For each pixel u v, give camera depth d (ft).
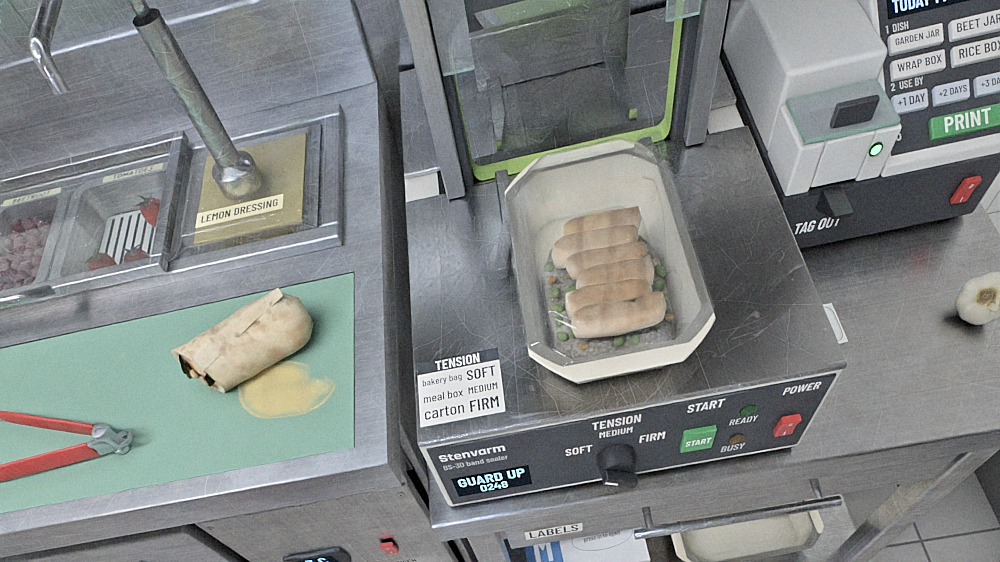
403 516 2.184
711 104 1.966
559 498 1.972
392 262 2.075
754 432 1.761
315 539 2.273
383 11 2.139
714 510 2.370
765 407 1.648
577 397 1.601
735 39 2.186
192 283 2.008
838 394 1.966
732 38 2.210
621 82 2.014
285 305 1.698
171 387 1.838
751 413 1.651
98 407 1.852
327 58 2.200
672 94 1.834
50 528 1.718
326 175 2.059
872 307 2.075
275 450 1.684
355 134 2.188
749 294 1.646
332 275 1.922
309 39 2.141
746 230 1.736
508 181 1.912
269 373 1.797
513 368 1.670
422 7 1.494
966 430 1.852
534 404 1.613
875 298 2.087
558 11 1.999
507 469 1.789
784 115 1.907
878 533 2.876
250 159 1.967
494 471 1.791
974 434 1.850
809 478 1.992
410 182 2.070
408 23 1.520
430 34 1.549
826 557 3.284
